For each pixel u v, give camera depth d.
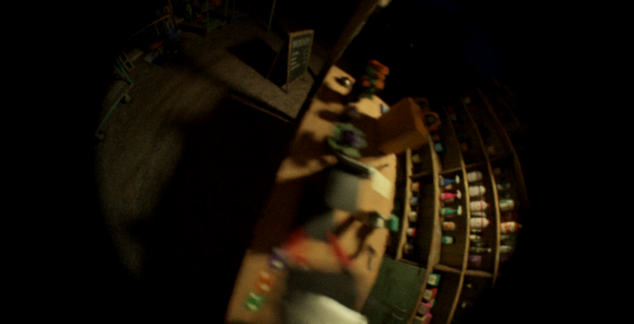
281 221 0.387
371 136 0.691
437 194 1.014
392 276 0.940
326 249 0.413
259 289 0.280
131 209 0.512
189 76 1.134
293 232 0.378
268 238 0.354
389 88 3.337
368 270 0.448
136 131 0.691
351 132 0.433
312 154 0.503
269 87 1.590
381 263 1.162
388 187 0.635
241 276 0.277
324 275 0.086
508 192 0.395
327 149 0.539
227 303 0.671
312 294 0.066
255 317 0.228
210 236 0.875
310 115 0.555
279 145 1.419
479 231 0.536
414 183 1.411
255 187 1.196
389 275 0.977
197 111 1.114
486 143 0.750
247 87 1.455
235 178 1.138
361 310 0.053
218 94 1.266
